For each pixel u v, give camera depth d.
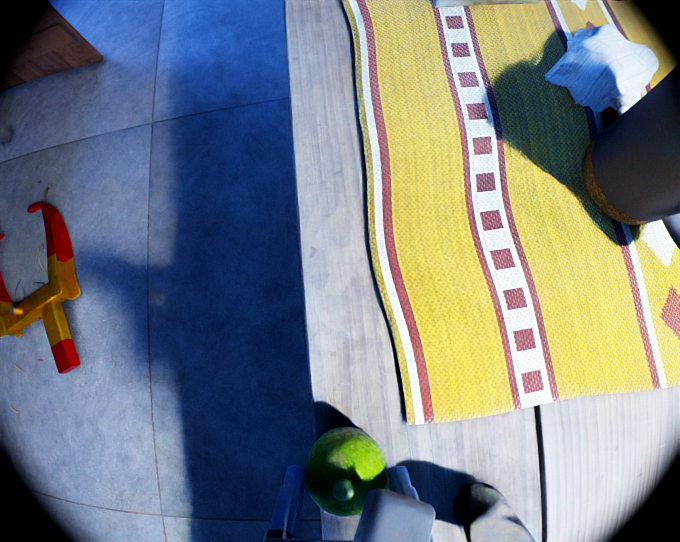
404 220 0.269
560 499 0.228
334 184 0.284
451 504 0.236
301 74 0.304
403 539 0.088
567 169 0.265
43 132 1.199
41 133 1.200
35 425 1.013
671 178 0.179
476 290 0.257
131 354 1.020
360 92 0.291
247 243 1.040
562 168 0.266
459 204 0.269
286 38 0.316
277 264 1.021
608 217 0.256
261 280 1.018
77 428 0.998
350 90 0.297
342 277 0.271
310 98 0.299
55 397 1.022
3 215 1.159
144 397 0.995
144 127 1.147
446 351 0.251
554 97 0.276
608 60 0.235
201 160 1.101
